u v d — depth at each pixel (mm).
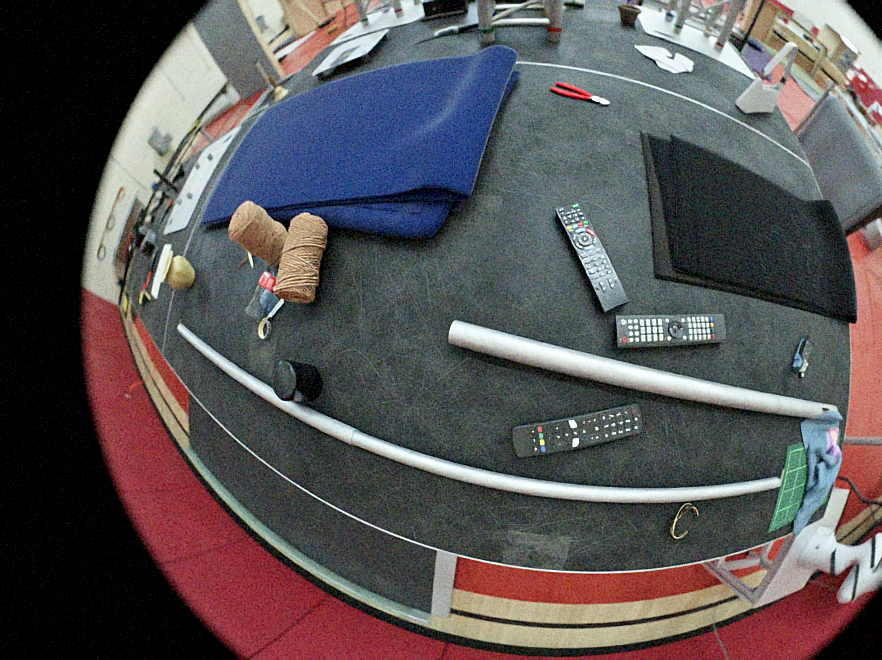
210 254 538
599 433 422
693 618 720
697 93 659
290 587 556
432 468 400
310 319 485
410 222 495
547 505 412
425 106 565
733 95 682
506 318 484
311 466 416
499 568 871
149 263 557
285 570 651
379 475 420
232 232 358
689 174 548
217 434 897
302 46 2224
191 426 882
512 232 520
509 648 702
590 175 552
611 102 618
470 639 732
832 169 747
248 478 857
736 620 613
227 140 715
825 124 686
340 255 516
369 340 476
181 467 662
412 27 808
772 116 675
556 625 775
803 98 1850
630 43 735
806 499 358
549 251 511
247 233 384
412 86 595
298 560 717
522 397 455
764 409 409
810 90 1975
